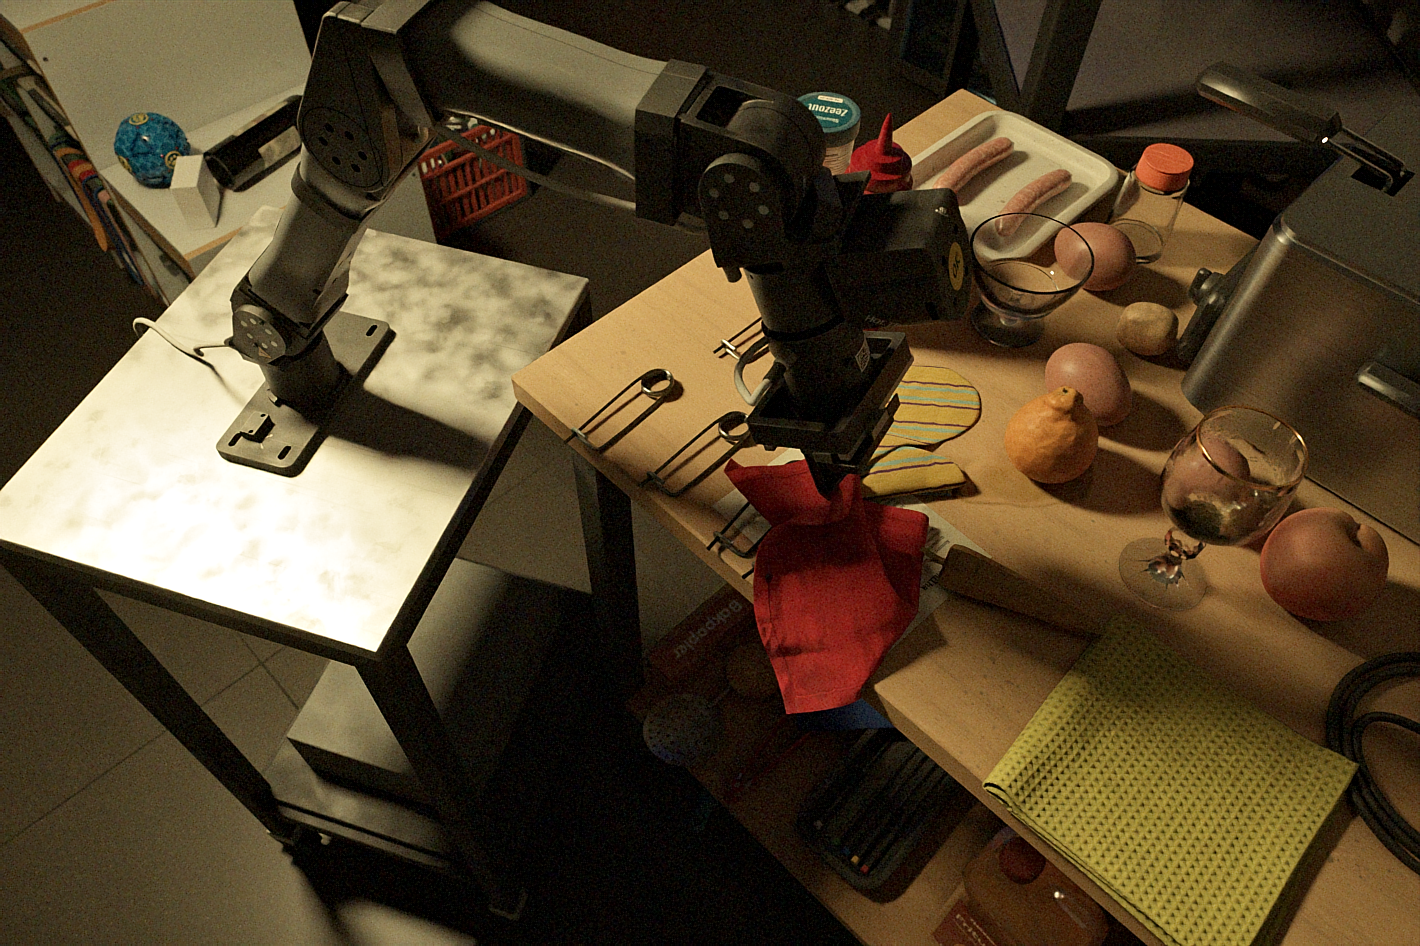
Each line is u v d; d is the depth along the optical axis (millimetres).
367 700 1310
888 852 1220
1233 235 1007
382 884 1479
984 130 1094
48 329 2146
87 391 2043
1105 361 816
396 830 1310
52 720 1621
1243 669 717
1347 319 707
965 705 696
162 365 942
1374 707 701
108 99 1730
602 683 1679
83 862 1489
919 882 1205
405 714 858
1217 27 1694
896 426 844
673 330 911
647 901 1472
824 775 1282
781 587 744
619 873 1495
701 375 878
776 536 751
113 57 1697
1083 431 768
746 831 1536
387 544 828
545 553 1831
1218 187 2196
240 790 1282
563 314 994
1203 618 742
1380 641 733
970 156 1034
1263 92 766
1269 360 768
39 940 1424
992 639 728
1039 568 765
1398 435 728
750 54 2850
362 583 805
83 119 1720
